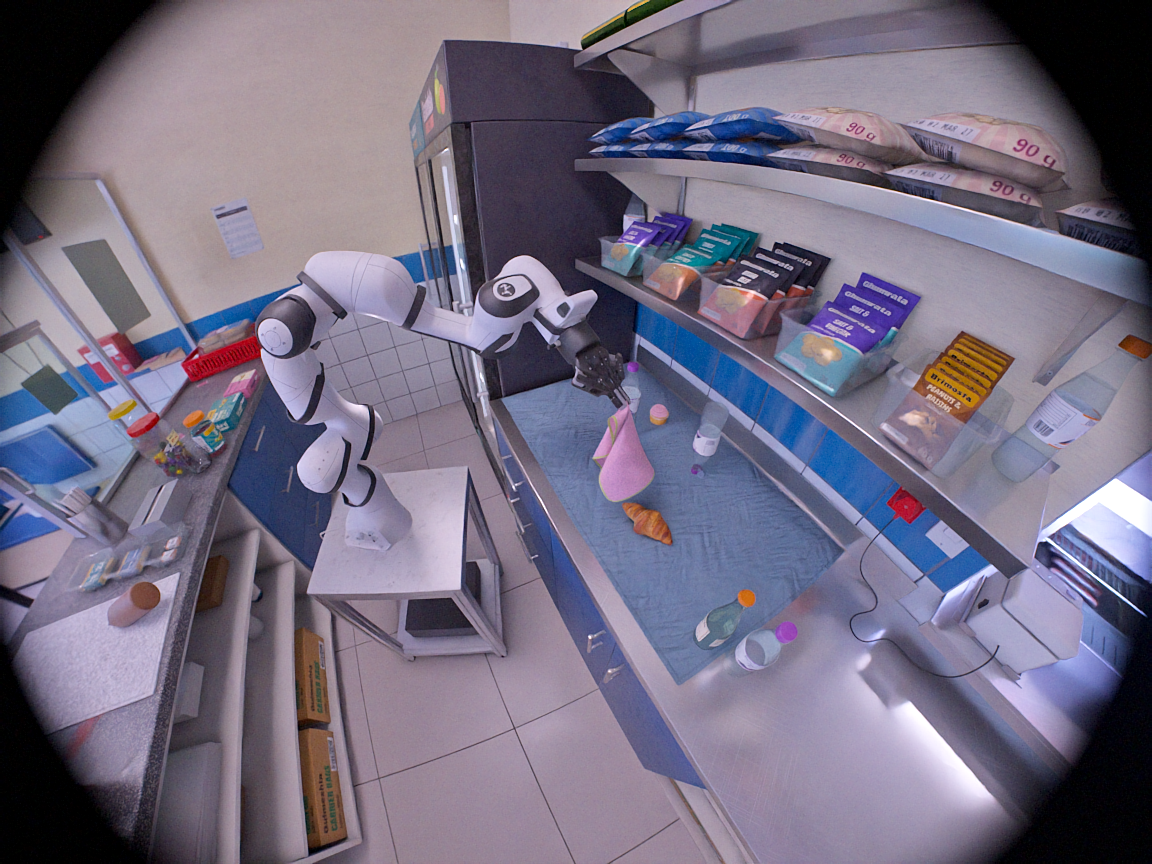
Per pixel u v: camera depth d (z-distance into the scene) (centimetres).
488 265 94.4
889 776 37.6
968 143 19.5
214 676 66.2
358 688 119.8
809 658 56.5
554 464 99.7
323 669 113.0
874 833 32.0
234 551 97.8
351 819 76.0
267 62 94.4
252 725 75.3
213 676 66.1
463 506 102.6
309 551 136.1
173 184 103.1
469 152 72.7
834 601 64.9
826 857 31.1
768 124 41.2
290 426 156.4
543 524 101.9
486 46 56.4
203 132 98.0
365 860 72.7
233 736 56.4
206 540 72.4
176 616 53.7
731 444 104.8
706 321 65.3
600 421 113.6
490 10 118.4
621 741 109.4
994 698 36.6
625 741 109.3
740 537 80.0
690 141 57.1
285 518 124.6
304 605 135.2
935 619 48.2
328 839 64.6
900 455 36.7
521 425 112.5
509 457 120.9
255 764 67.2
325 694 105.6
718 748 46.7
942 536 49.5
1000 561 25.6
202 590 80.3
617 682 83.2
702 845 73.3
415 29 112.5
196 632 74.3
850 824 33.8
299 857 52.4
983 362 35.3
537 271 60.8
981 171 20.8
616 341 134.4
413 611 126.6
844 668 53.7
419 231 184.1
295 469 149.2
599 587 72.3
